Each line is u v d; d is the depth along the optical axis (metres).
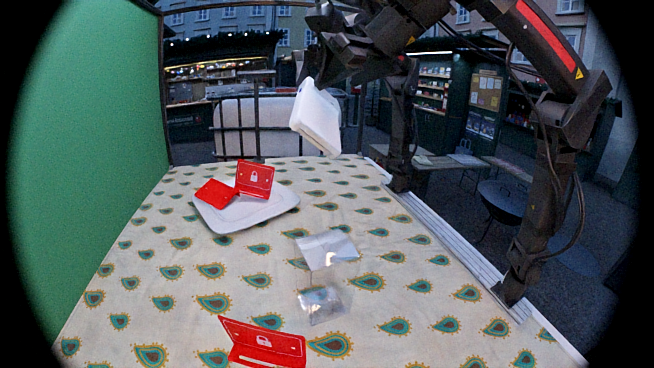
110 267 0.380
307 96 0.331
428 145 4.267
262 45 4.454
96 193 0.403
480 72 3.110
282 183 0.869
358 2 0.225
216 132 1.525
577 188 0.191
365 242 0.575
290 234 0.594
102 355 0.199
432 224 0.614
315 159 1.126
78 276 0.288
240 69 6.682
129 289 0.344
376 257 0.523
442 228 0.595
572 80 0.159
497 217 1.677
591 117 0.156
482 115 3.301
